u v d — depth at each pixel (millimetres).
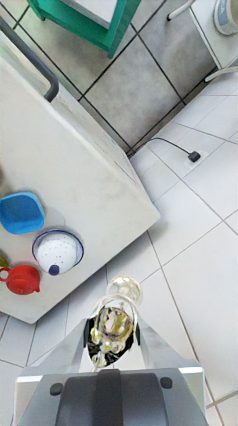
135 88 1195
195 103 1181
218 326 392
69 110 660
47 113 450
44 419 84
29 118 450
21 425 81
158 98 1234
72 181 528
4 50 499
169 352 148
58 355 146
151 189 911
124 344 252
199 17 940
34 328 864
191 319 436
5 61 406
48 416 85
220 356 362
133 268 668
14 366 720
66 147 488
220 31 964
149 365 149
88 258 650
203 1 917
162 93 1224
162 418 70
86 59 1104
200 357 382
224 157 694
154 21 1065
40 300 711
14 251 606
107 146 799
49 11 893
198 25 955
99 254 648
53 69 1108
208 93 1138
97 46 985
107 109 1230
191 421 82
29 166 498
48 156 492
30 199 530
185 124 1094
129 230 619
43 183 521
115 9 914
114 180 540
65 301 834
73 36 1054
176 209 702
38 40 1046
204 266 493
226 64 1039
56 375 109
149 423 69
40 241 589
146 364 162
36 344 789
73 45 1071
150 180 972
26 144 474
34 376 117
